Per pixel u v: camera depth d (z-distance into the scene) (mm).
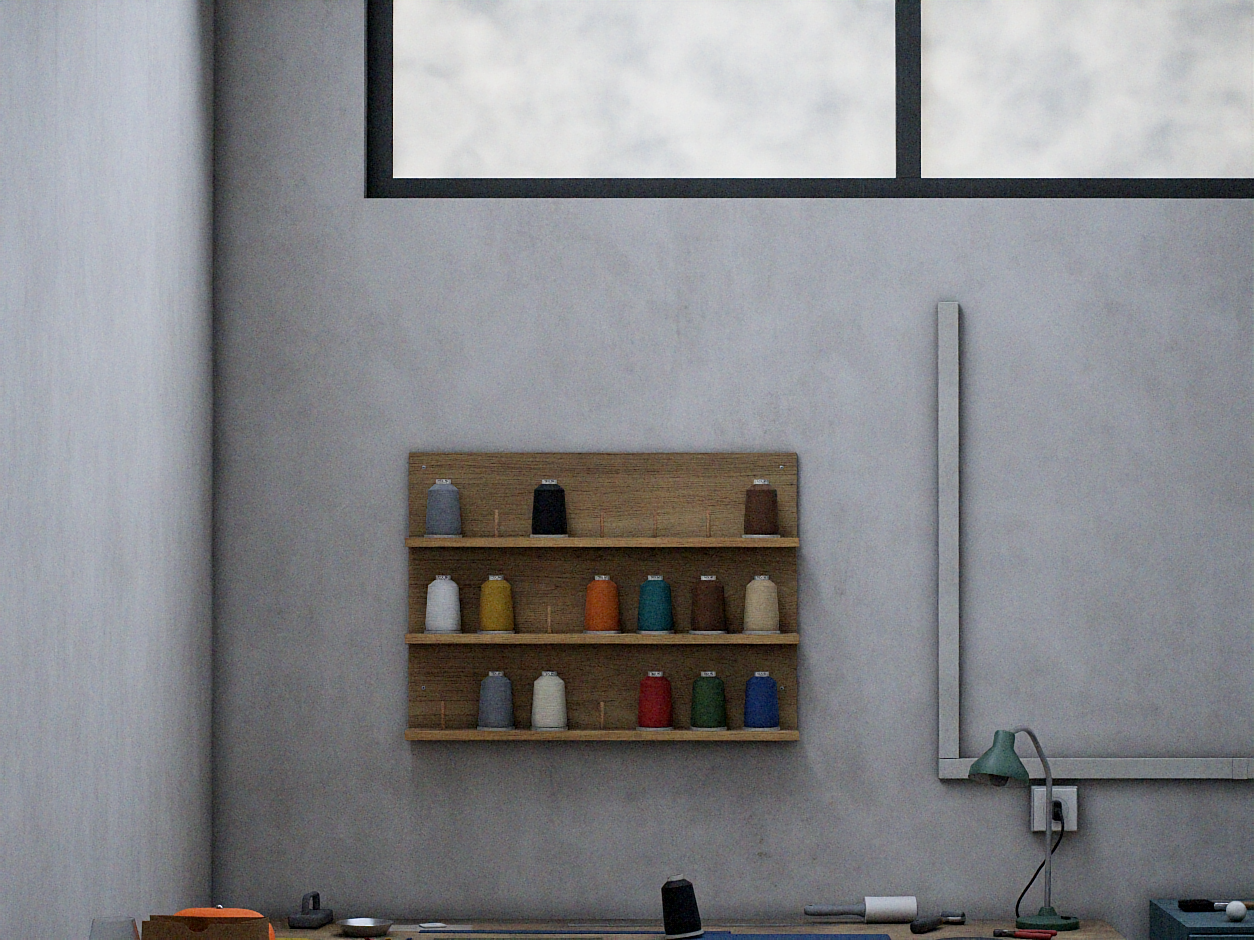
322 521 6354
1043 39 6467
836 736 6340
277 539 6354
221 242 6364
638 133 6470
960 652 6341
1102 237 6352
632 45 6473
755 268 6356
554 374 6355
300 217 6364
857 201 6356
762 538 6232
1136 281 6350
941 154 6465
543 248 6359
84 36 4889
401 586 6351
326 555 6353
